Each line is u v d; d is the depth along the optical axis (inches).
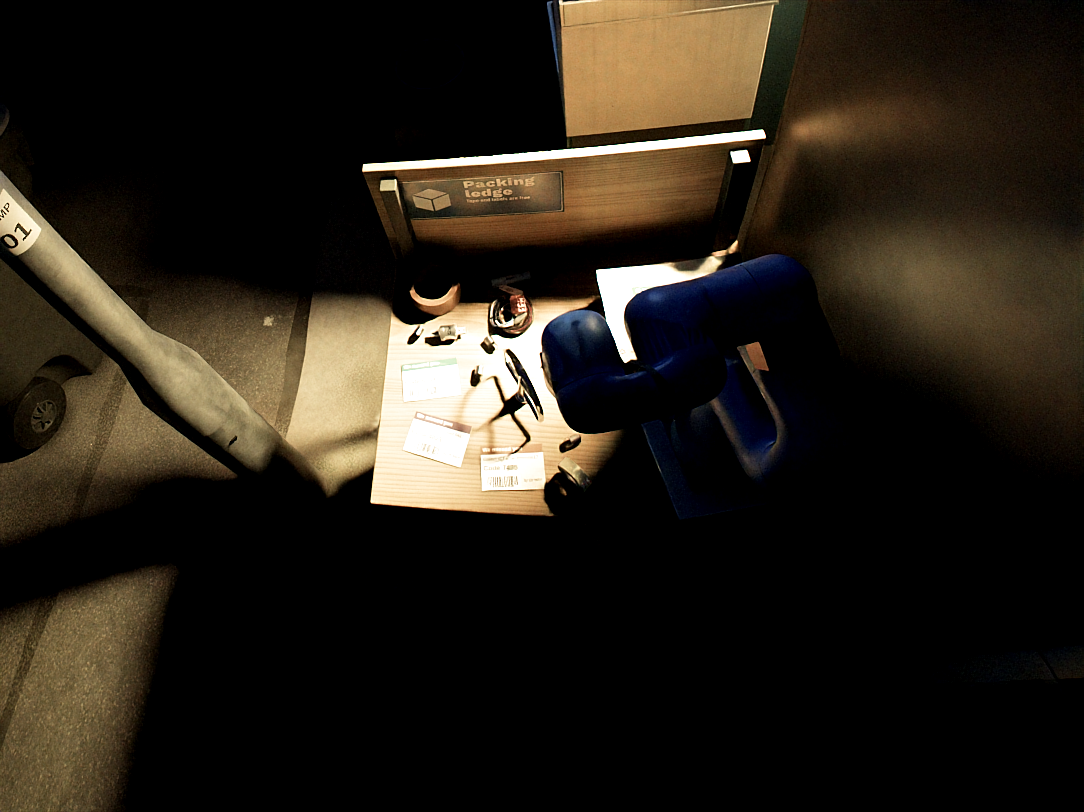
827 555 35.33
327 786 51.68
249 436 54.95
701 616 52.41
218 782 53.77
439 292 51.14
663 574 55.17
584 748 49.11
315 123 118.24
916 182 23.78
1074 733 26.33
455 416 43.21
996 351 20.61
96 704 60.23
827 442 21.85
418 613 58.72
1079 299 17.48
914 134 23.65
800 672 42.50
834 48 30.06
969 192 20.85
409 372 46.74
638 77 54.54
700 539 47.32
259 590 64.28
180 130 127.35
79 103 143.33
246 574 65.86
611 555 57.48
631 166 42.20
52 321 84.04
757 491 33.57
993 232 20.00
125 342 43.31
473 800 48.91
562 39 53.51
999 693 25.72
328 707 55.21
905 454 26.46
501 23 100.44
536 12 98.28
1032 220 18.47
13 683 63.49
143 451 80.69
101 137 132.62
